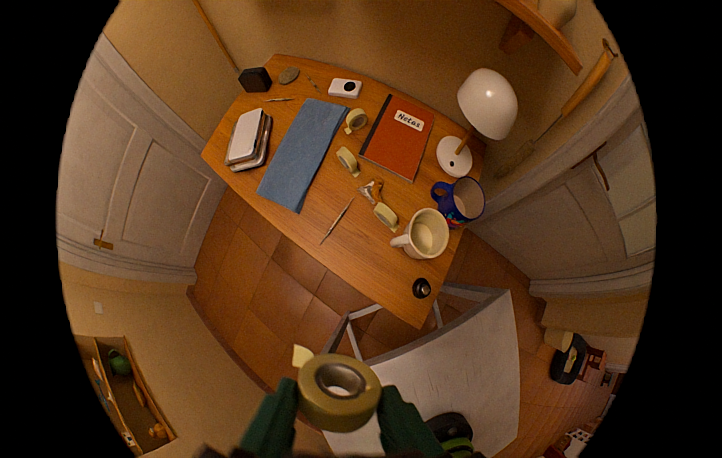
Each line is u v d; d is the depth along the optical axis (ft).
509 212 2.455
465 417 0.950
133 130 1.422
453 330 1.143
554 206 1.578
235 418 2.030
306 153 1.593
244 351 3.719
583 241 1.334
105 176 0.984
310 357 0.404
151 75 1.225
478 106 0.807
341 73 1.810
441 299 3.683
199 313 3.750
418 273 1.357
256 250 4.213
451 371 1.074
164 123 2.048
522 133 1.143
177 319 2.872
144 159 1.912
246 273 4.118
